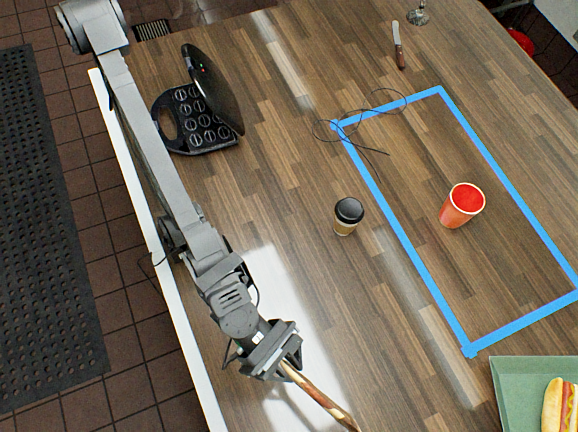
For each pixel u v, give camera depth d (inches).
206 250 26.45
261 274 39.70
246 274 28.75
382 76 50.75
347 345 37.35
